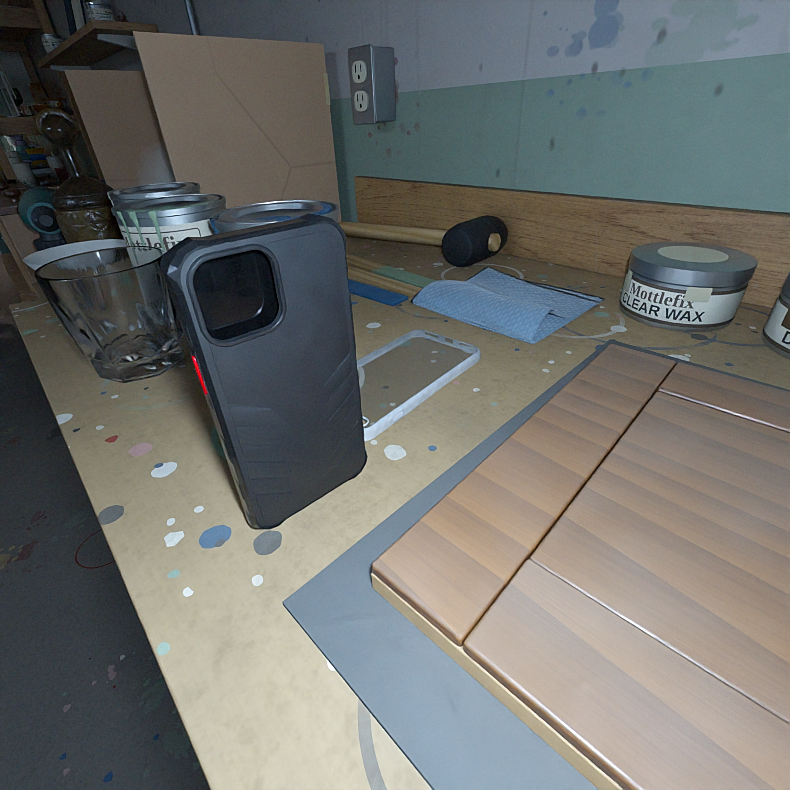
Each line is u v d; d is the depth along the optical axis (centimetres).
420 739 15.0
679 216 47.5
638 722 13.6
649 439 25.2
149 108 101.9
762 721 13.5
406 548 19.5
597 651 15.4
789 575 17.7
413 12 63.6
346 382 22.7
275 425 20.6
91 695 98.0
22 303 56.7
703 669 14.8
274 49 70.3
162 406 34.2
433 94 66.5
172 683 17.2
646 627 16.2
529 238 61.9
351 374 22.7
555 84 53.4
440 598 17.4
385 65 68.4
